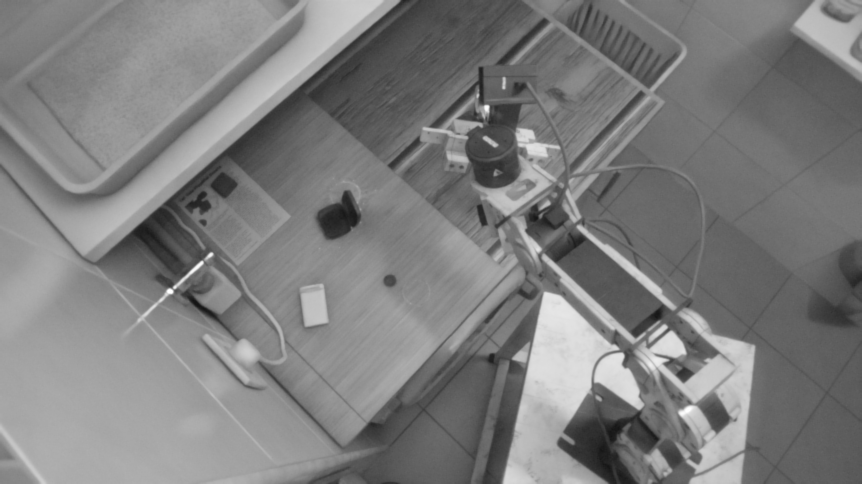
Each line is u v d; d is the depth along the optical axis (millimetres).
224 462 418
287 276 1032
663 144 1997
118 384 372
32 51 613
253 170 1094
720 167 1873
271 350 992
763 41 1427
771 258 2004
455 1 1218
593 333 1038
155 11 645
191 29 639
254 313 1011
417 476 1772
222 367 701
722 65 1572
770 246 1975
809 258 1875
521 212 689
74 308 424
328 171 1095
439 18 1204
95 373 355
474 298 1026
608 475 956
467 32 1194
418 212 1073
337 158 1104
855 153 1465
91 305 465
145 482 291
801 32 1170
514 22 1204
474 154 688
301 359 988
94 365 365
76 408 296
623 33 1707
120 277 643
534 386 1008
